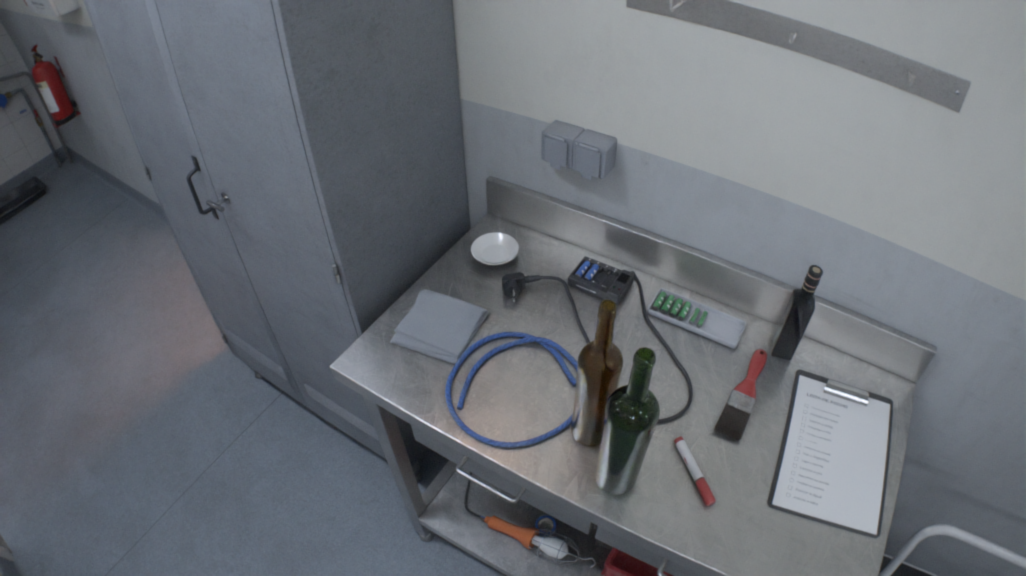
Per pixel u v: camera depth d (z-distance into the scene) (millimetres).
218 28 924
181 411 2106
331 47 937
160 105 1236
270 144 1055
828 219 1007
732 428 1002
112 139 2839
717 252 1201
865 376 1082
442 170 1369
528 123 1267
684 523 895
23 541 1647
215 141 1176
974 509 1165
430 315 1221
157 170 1483
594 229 1321
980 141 744
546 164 1313
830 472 931
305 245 1219
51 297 2579
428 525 1611
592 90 1129
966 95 719
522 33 1129
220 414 2103
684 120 1059
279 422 2086
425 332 1189
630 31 1005
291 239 1240
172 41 1036
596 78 1107
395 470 1435
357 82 1025
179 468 1921
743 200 1092
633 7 968
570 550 1545
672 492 937
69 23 2318
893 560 993
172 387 2189
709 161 1083
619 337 1184
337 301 1294
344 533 1779
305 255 1247
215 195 1339
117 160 2982
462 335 1183
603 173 1174
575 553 1537
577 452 1001
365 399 1230
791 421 1016
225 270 1607
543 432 1032
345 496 1877
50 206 3207
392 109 1137
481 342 1172
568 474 971
